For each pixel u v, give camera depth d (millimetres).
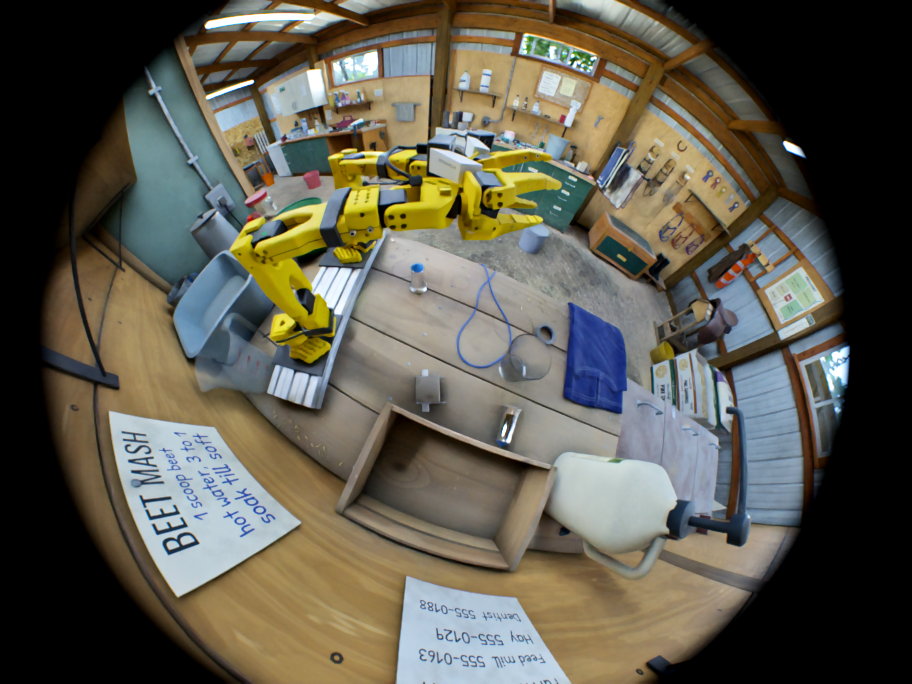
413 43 784
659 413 462
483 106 1445
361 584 92
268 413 309
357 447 310
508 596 115
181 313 267
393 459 299
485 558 181
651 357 1496
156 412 79
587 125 1134
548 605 95
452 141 142
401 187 148
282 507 133
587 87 744
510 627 65
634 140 950
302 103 1380
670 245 1610
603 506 159
